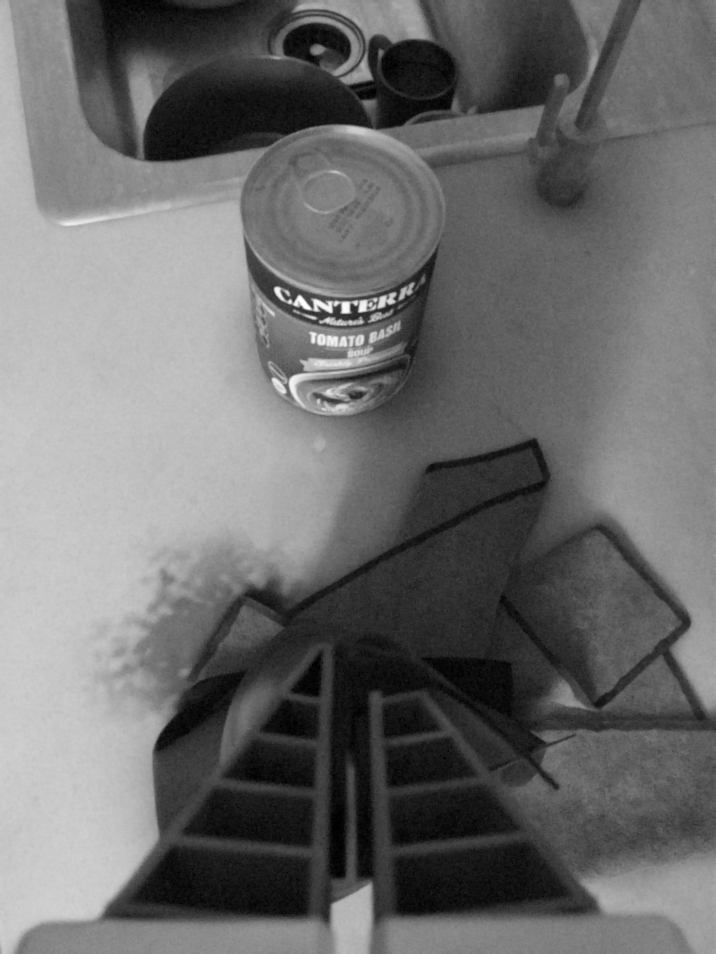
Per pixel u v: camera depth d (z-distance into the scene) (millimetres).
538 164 467
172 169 489
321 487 423
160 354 446
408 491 425
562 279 478
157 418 432
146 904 83
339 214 352
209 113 695
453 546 401
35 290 457
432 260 353
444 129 511
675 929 73
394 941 71
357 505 421
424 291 371
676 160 514
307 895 87
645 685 392
